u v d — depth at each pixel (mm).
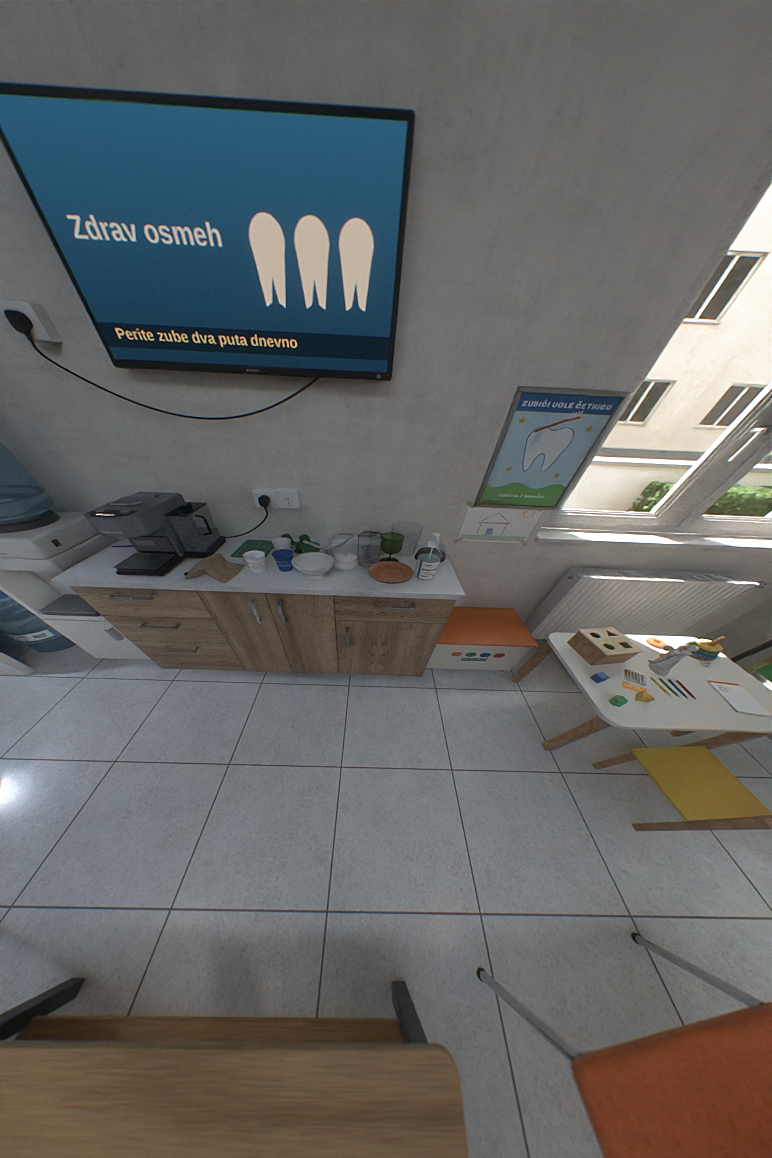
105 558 1051
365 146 523
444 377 827
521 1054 678
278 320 702
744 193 585
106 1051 459
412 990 745
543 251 647
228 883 892
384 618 1086
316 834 1000
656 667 1105
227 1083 442
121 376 837
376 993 739
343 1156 403
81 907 840
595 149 551
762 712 973
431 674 1599
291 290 663
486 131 538
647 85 503
